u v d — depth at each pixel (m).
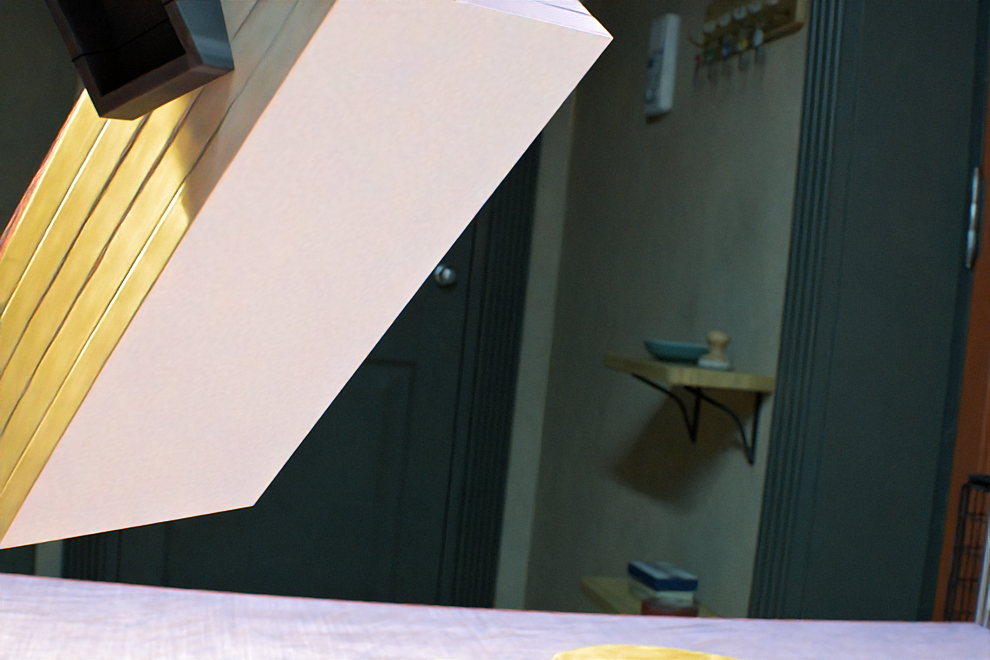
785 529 1.728
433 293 3.003
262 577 2.956
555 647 0.919
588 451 2.699
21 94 3.268
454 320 3.015
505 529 3.061
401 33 0.237
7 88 3.259
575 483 2.765
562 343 2.961
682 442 2.198
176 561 2.922
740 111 2.080
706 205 2.190
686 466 2.170
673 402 2.257
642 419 2.401
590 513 2.646
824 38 1.740
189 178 0.242
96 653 0.777
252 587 2.953
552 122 3.040
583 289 2.841
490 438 3.021
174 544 2.920
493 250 2.999
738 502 1.952
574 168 2.997
